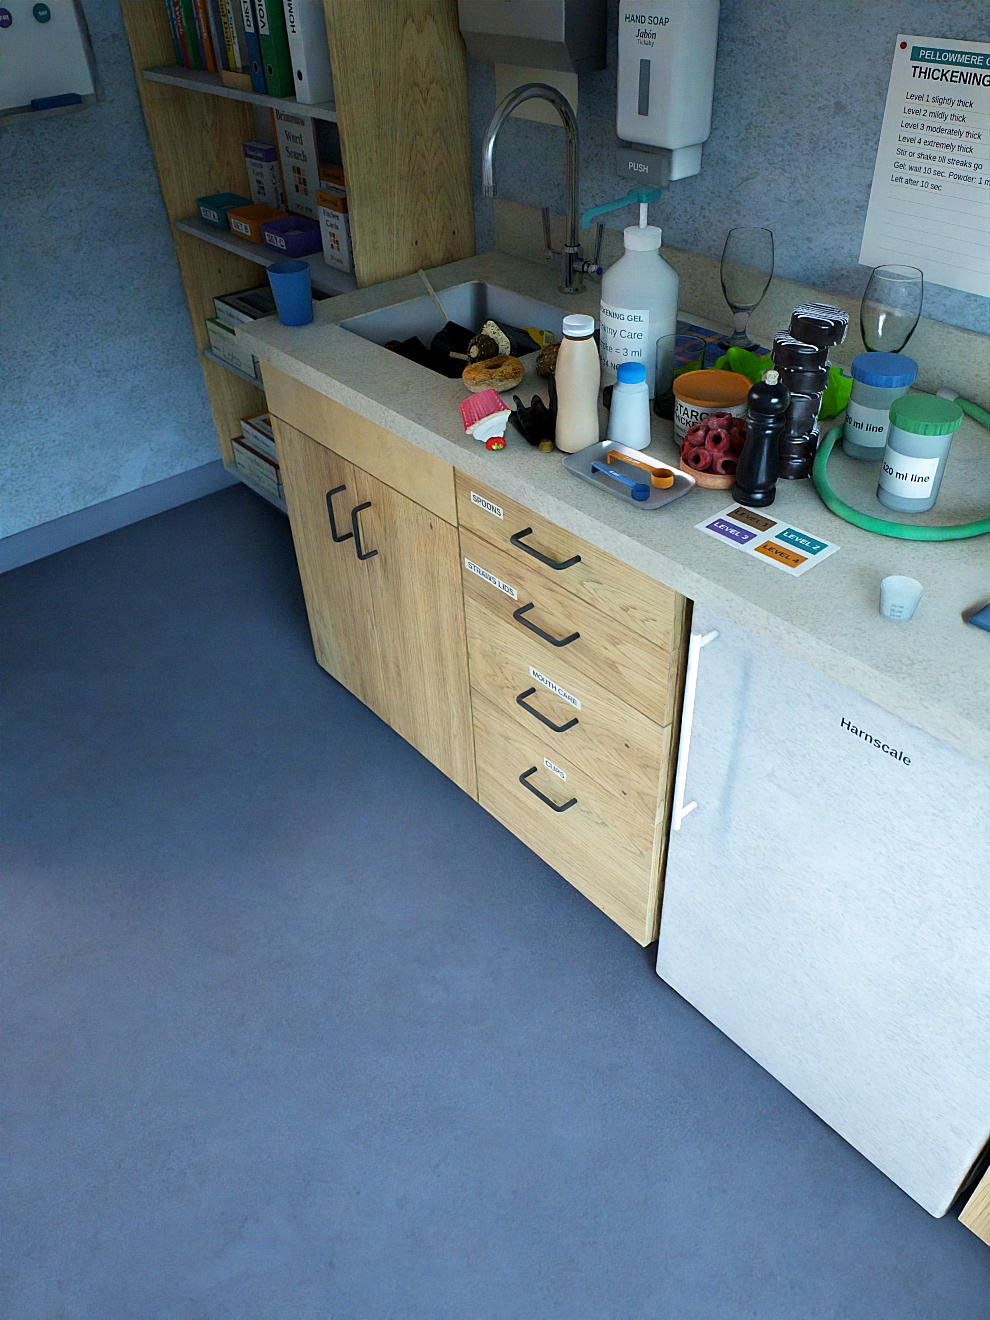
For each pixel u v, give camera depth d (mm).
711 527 1215
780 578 1131
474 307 1996
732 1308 1359
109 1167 1540
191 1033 1716
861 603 1089
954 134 1322
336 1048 1685
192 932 1880
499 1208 1474
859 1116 1432
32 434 2756
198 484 3156
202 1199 1498
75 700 2422
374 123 1905
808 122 1478
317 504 1955
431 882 1953
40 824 2108
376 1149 1549
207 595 2751
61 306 2648
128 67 2482
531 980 1775
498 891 1930
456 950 1829
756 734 1250
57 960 1841
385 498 1726
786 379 1229
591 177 1851
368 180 1953
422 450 1563
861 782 1144
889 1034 1299
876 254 1482
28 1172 1537
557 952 1818
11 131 2386
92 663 2533
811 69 1439
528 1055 1663
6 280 2533
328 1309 1377
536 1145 1546
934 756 1045
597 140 1802
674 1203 1471
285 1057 1676
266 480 2934
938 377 1471
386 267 2070
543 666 1560
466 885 1944
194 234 2590
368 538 1844
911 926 1181
